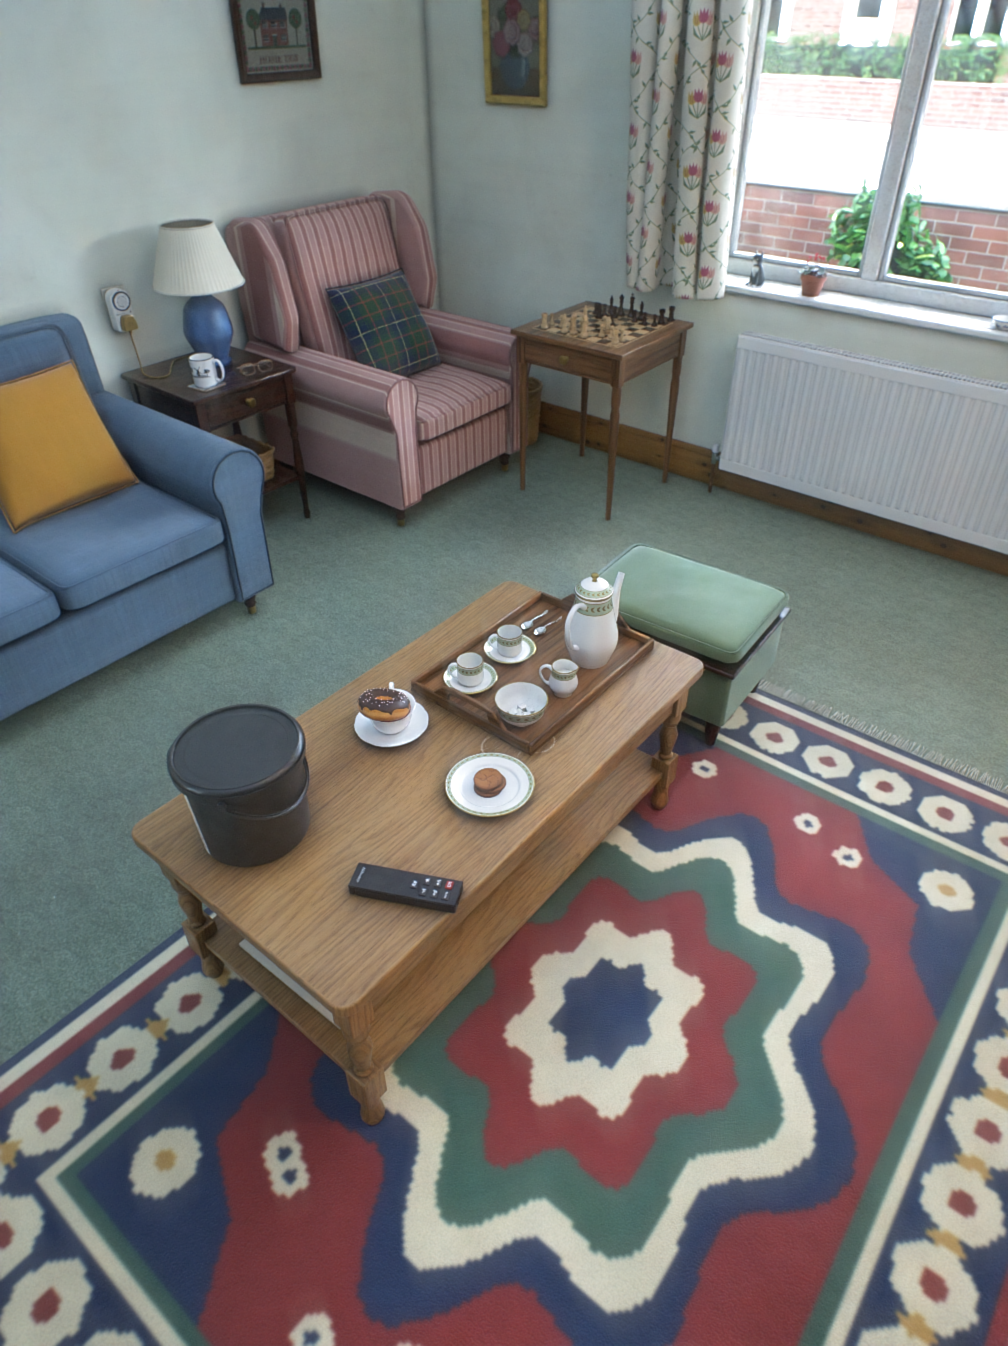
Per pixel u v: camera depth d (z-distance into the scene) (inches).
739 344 127.62
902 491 122.92
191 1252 56.85
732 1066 66.59
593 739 69.80
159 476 108.06
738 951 74.62
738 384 130.69
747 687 94.10
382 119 141.17
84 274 114.44
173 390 116.53
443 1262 56.34
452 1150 61.82
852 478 126.40
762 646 93.16
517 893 72.79
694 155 115.82
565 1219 58.30
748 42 108.40
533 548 129.80
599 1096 64.82
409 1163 61.14
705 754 94.05
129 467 107.44
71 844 84.63
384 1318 53.96
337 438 131.79
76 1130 63.02
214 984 72.32
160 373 121.85
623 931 76.26
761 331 129.51
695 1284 55.32
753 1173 60.53
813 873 81.22
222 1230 57.86
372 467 129.83
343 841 61.45
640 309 132.45
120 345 121.66
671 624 89.55
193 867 59.66
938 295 116.87
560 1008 70.47
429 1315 54.08
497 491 144.85
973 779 91.00
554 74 131.01
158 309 123.97
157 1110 64.13
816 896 79.14
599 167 133.42
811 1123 63.20
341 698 74.02
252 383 119.15
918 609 116.47
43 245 109.35
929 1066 66.53
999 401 109.67
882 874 81.10
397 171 147.32
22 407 97.71
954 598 118.56
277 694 102.77
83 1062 67.05
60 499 100.43
